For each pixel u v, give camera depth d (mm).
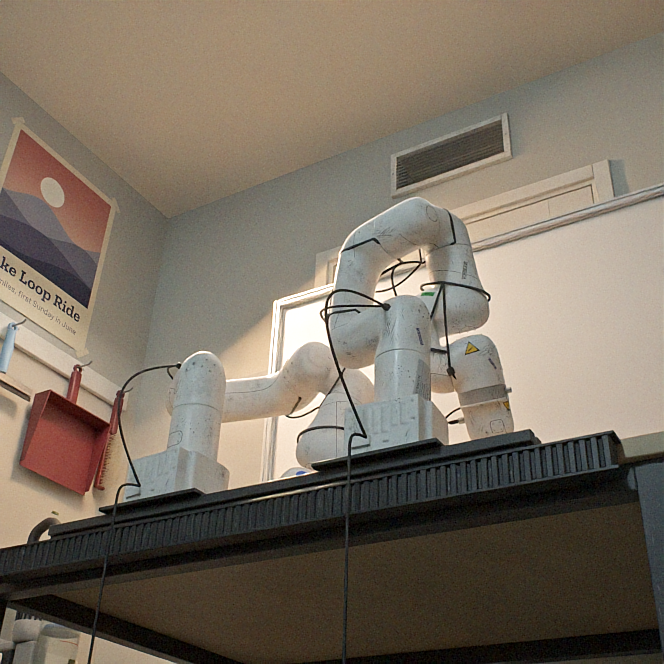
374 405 1199
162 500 1307
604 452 964
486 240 2197
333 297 1443
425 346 1295
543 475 990
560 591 1396
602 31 2408
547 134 2435
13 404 2334
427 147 2631
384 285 2316
